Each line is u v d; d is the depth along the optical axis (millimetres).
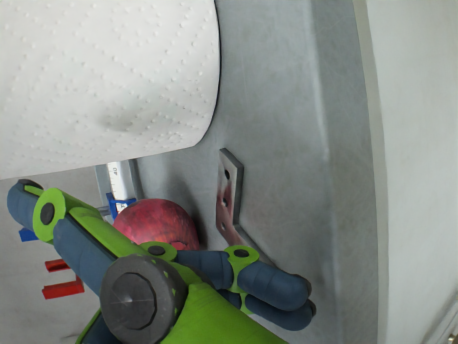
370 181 114
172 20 133
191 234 191
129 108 126
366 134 115
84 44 107
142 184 376
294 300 80
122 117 125
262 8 121
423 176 188
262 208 133
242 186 146
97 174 542
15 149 96
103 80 114
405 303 167
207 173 180
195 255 92
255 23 125
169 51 132
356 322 102
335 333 98
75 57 104
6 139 91
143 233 166
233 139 148
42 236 56
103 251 53
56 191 65
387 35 171
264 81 123
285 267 123
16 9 89
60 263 315
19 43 88
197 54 141
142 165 354
